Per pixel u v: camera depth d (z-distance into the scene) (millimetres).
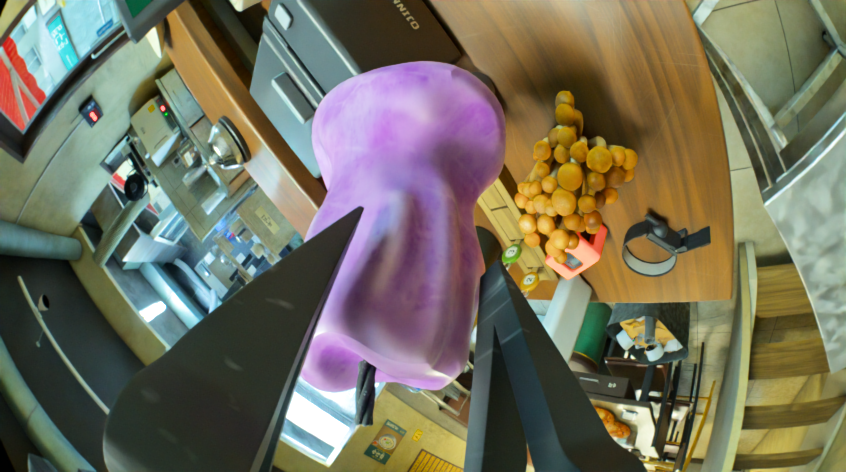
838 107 74
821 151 102
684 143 195
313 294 52
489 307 89
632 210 272
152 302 2914
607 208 290
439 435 4122
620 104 212
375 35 196
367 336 73
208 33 274
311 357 80
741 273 875
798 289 652
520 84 254
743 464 784
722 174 185
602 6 166
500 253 454
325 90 215
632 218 278
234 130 352
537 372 63
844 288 110
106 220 1945
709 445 1283
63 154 839
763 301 833
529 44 222
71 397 545
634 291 344
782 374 724
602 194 206
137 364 1704
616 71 195
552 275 383
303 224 461
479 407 78
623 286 350
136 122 1508
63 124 711
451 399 4230
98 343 1234
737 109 259
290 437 3350
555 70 226
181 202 2033
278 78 219
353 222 73
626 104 208
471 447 75
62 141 771
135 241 2225
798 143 137
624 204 274
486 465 68
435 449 4041
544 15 196
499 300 85
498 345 83
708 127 172
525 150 303
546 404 57
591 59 201
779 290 740
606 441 53
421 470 3811
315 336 78
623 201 272
